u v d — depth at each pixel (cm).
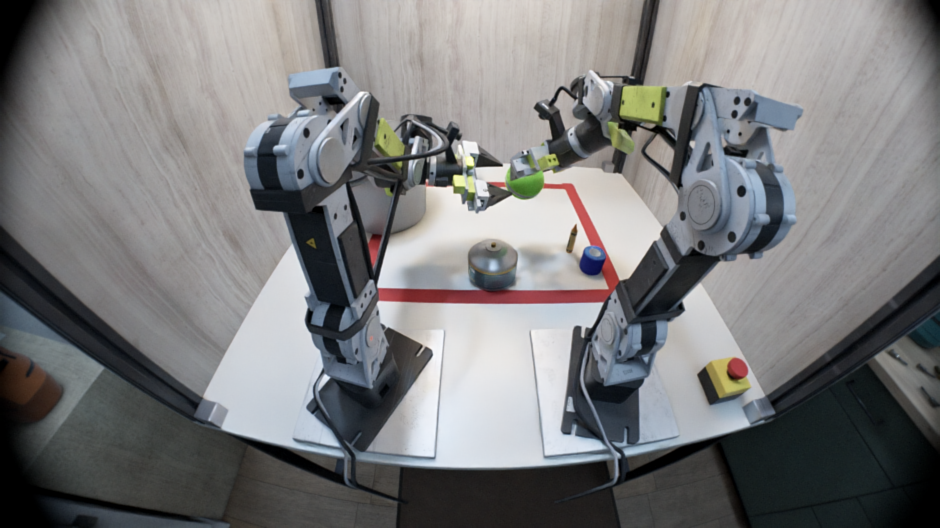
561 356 50.8
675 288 29.0
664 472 100.5
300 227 28.2
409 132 47.5
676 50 67.2
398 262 70.9
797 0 30.0
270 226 65.7
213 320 45.9
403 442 38.8
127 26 23.2
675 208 77.5
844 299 29.1
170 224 36.3
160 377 30.1
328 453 37.3
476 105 99.4
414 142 45.9
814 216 34.6
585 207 91.4
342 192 28.3
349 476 100.9
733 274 54.6
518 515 92.2
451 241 77.2
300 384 45.7
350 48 83.8
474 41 84.7
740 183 16.8
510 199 93.6
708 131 18.6
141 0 23.9
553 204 92.1
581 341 52.0
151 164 31.7
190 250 40.8
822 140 31.7
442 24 80.7
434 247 75.3
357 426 39.2
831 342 30.5
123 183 27.4
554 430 40.6
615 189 101.8
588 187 101.8
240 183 53.7
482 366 50.9
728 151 19.7
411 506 93.8
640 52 81.0
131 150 28.0
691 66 62.4
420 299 62.3
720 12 48.0
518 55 87.7
